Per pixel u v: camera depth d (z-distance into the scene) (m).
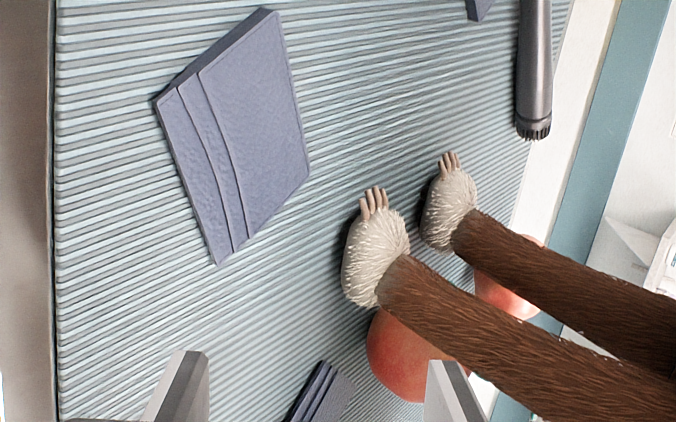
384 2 0.398
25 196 0.256
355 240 0.445
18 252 0.262
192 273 0.348
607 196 1.988
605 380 0.388
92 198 0.278
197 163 0.313
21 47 0.232
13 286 0.266
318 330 0.483
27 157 0.250
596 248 2.064
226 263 0.368
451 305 0.433
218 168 0.324
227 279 0.374
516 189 0.737
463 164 0.587
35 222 0.264
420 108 0.484
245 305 0.398
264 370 0.443
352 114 0.415
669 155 1.878
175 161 0.304
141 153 0.291
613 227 1.961
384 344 0.518
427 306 0.437
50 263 0.277
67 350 0.297
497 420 2.396
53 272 0.280
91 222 0.282
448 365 0.194
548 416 0.407
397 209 0.514
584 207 2.033
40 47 0.238
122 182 0.288
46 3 0.233
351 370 0.557
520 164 0.716
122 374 0.332
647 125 1.890
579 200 2.036
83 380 0.311
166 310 0.342
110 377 0.326
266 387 0.453
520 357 0.410
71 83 0.249
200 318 0.367
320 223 0.432
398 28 0.421
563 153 2.044
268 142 0.345
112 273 0.302
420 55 0.456
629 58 1.852
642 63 1.837
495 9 0.526
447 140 0.542
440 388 0.180
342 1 0.365
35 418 0.301
